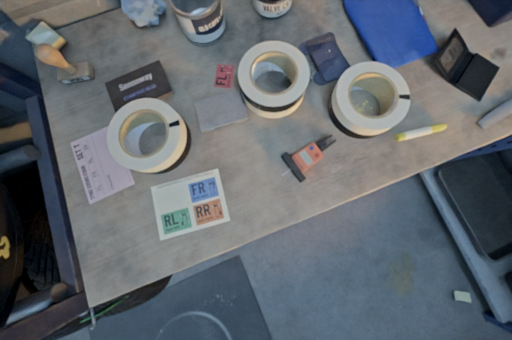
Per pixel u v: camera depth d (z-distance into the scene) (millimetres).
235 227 355
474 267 1040
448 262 1139
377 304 1108
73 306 391
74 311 390
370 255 1151
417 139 377
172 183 369
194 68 408
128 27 427
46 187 452
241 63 354
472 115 383
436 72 399
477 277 1042
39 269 523
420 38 397
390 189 1212
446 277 1126
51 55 342
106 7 432
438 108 387
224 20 404
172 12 432
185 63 411
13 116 596
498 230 1064
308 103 392
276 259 1154
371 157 373
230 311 1108
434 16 421
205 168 373
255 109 372
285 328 1094
